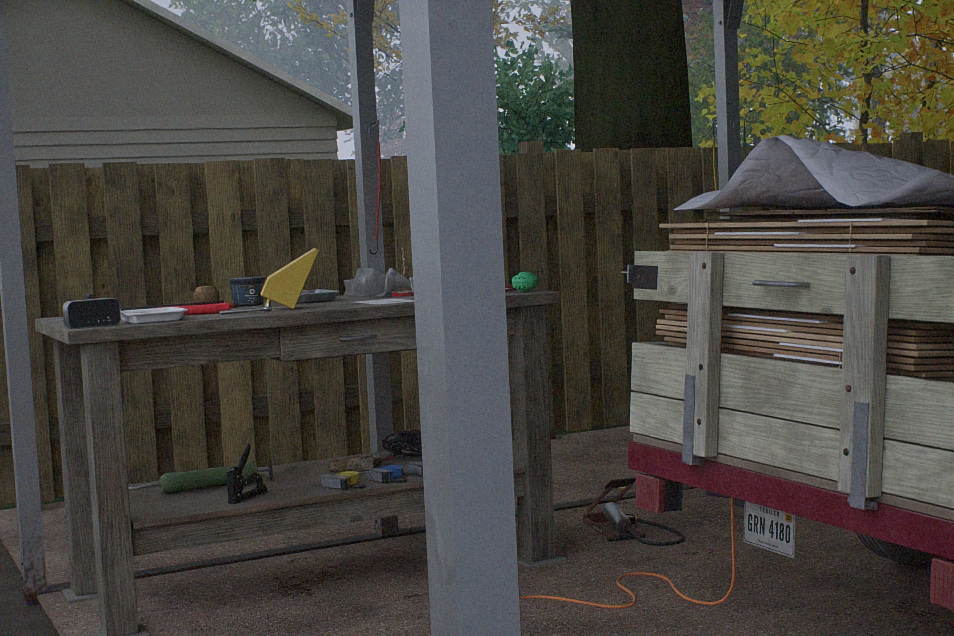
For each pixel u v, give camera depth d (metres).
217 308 3.933
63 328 3.649
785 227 3.080
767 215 3.263
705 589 3.898
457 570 1.226
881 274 2.630
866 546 4.045
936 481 2.533
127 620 3.688
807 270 2.862
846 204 3.195
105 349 3.622
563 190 6.370
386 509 4.039
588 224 6.506
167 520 3.726
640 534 4.522
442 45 1.191
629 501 5.078
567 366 6.433
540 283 6.343
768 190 3.182
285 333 3.876
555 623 3.649
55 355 4.079
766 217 3.343
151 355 3.725
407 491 4.066
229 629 3.732
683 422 3.197
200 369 5.647
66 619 3.899
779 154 3.104
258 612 3.879
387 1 36.865
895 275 2.629
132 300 5.506
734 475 3.086
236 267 5.691
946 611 3.594
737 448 3.079
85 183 5.398
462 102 1.203
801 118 18.073
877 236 2.744
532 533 4.237
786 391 2.924
